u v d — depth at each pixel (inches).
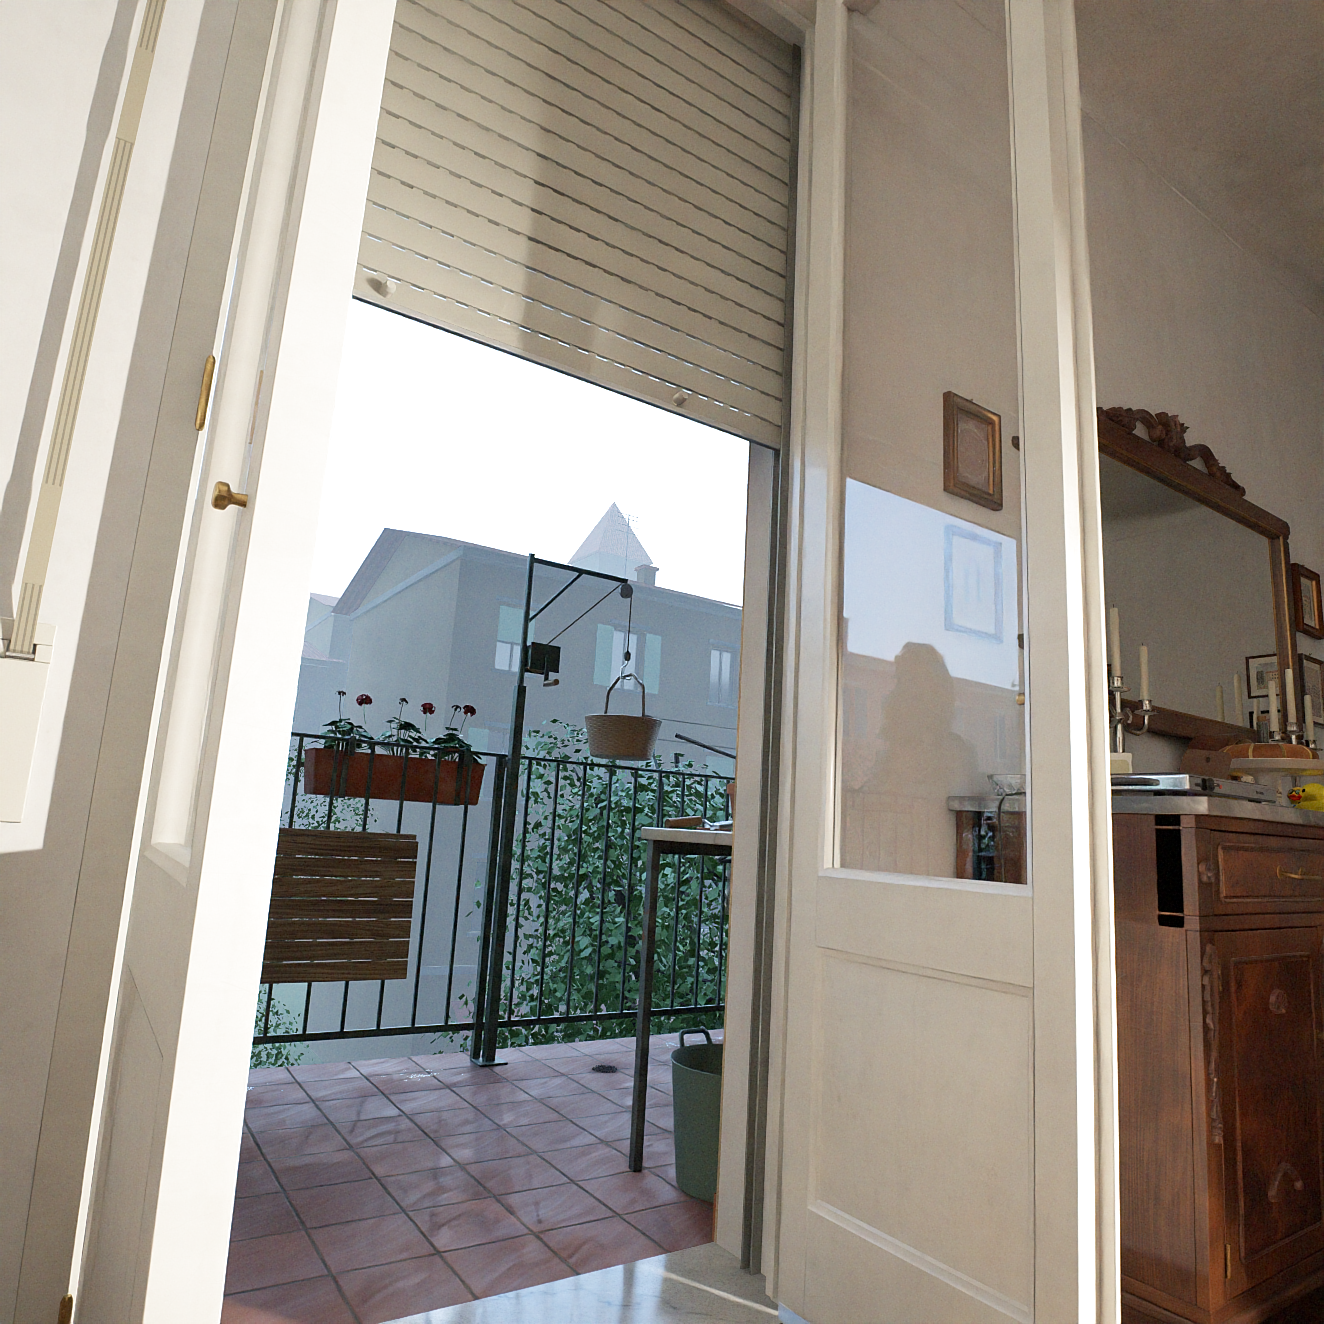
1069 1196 43.40
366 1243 66.18
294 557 26.15
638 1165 84.04
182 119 46.70
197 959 23.47
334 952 108.03
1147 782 62.09
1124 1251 57.39
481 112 64.65
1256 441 119.01
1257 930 61.43
